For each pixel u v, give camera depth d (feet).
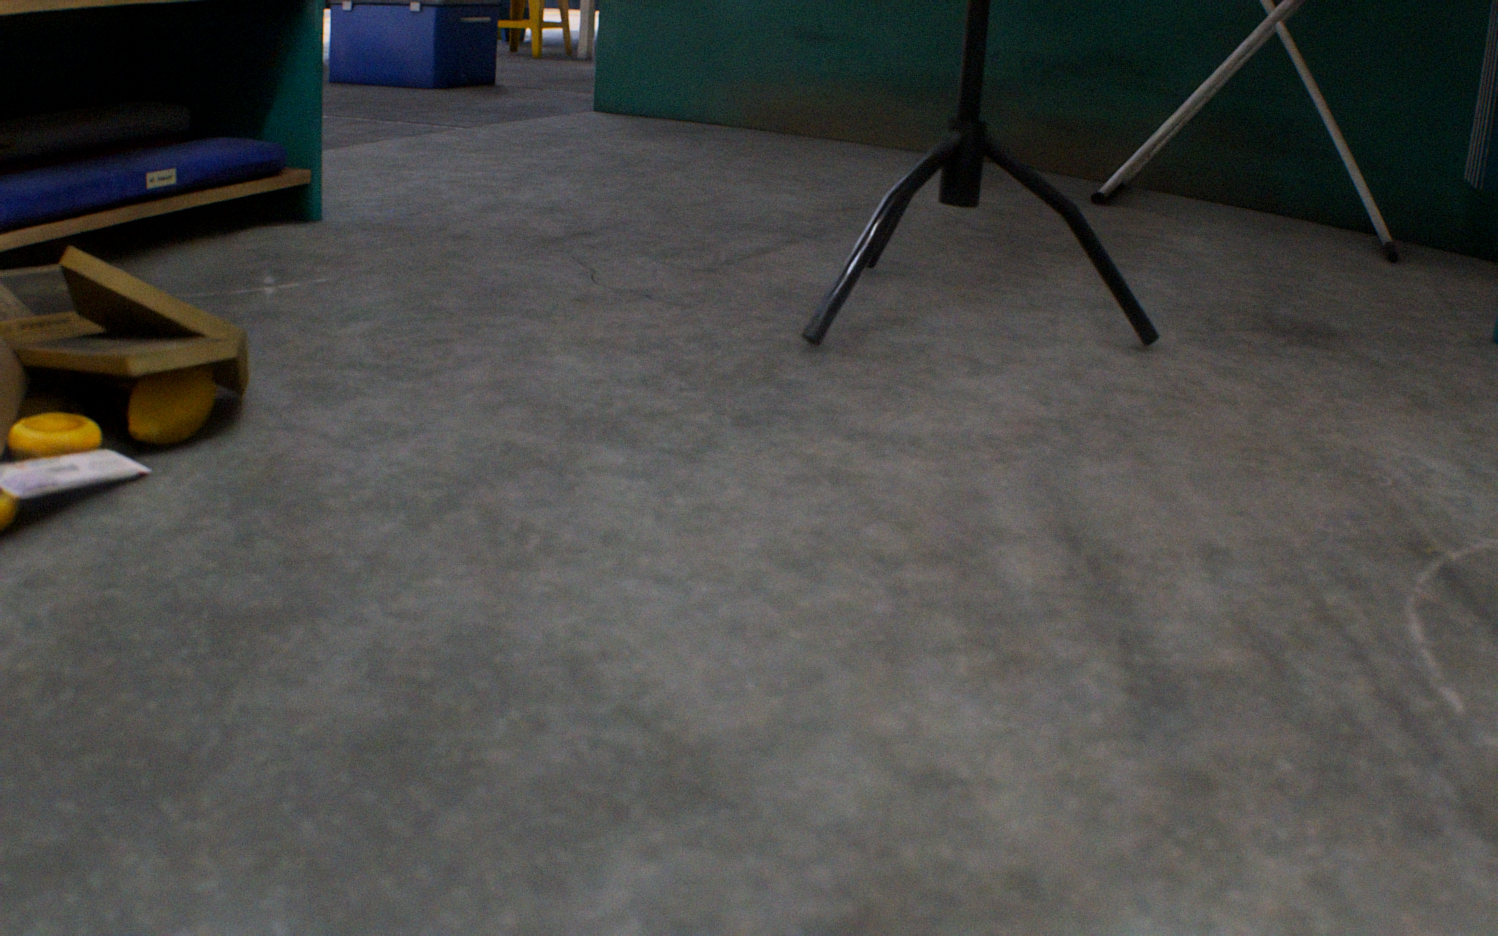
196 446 3.201
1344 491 3.512
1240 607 2.753
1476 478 3.727
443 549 2.756
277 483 3.018
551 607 2.550
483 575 2.656
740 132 10.450
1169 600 2.767
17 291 3.459
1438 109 8.263
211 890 1.658
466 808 1.913
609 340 4.353
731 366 4.167
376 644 2.352
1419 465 3.797
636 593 2.635
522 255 5.515
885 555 2.895
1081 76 9.409
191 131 6.200
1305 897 1.799
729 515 3.043
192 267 5.045
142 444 3.186
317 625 2.396
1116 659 2.500
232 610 2.416
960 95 4.638
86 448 2.946
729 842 1.891
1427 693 2.411
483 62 13.430
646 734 2.151
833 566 2.823
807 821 1.953
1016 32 9.519
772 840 1.902
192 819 1.800
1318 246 7.854
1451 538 3.227
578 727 2.154
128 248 5.348
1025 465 3.508
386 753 2.027
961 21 9.680
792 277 5.451
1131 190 9.301
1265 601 2.789
